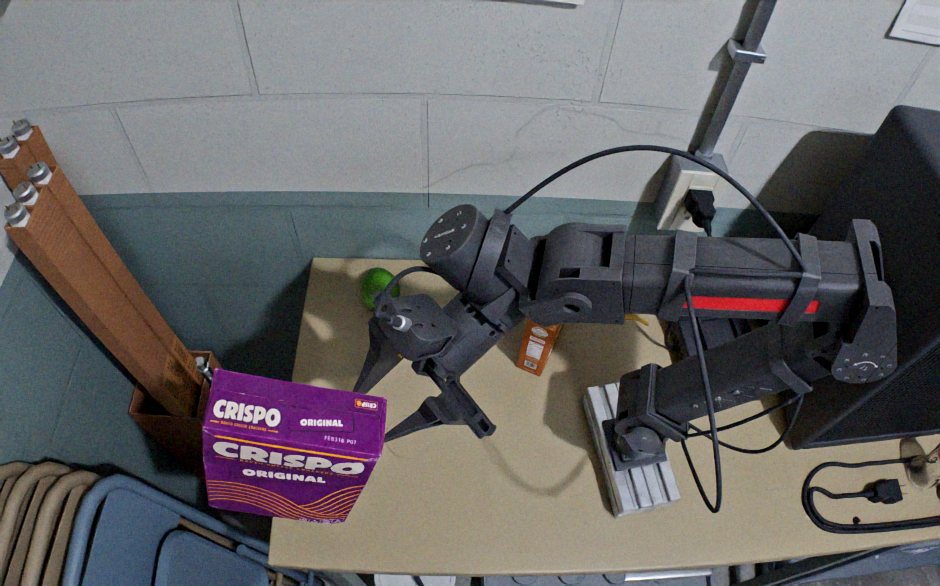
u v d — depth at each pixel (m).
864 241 0.415
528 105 0.707
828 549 0.723
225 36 0.614
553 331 0.750
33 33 0.580
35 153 0.700
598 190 0.830
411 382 0.843
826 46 0.607
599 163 0.787
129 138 0.733
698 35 0.613
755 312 0.448
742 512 0.753
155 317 0.952
